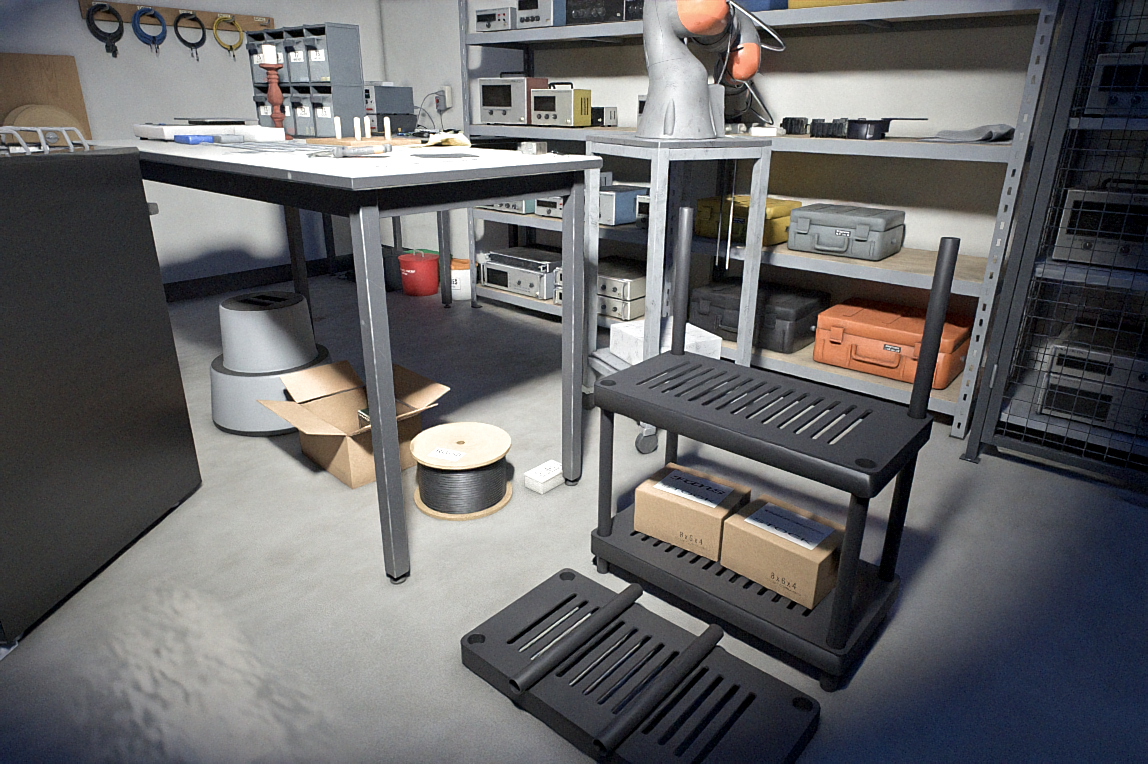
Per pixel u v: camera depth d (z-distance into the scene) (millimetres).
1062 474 2148
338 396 2259
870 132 2361
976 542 1807
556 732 1247
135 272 1702
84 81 3351
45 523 1472
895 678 1373
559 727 1232
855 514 1207
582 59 3506
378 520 1871
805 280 3056
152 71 3549
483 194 1549
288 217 2682
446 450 1898
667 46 2037
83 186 1534
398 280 4147
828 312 2676
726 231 2817
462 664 1395
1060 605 1581
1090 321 2344
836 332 2603
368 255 1357
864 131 2359
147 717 1267
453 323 3547
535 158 1681
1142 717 1292
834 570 1438
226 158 1577
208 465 2142
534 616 1450
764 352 2808
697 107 2056
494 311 3759
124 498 1697
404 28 4281
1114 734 1256
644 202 3029
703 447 2292
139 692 1320
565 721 1215
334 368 2316
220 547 1751
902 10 2155
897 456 1226
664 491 1607
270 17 3892
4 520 1376
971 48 2452
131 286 1690
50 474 1480
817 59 2789
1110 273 1882
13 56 3104
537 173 1601
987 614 1550
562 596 1510
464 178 1448
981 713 1296
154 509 1805
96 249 1578
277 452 2226
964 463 2208
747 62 2334
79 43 3303
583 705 1237
